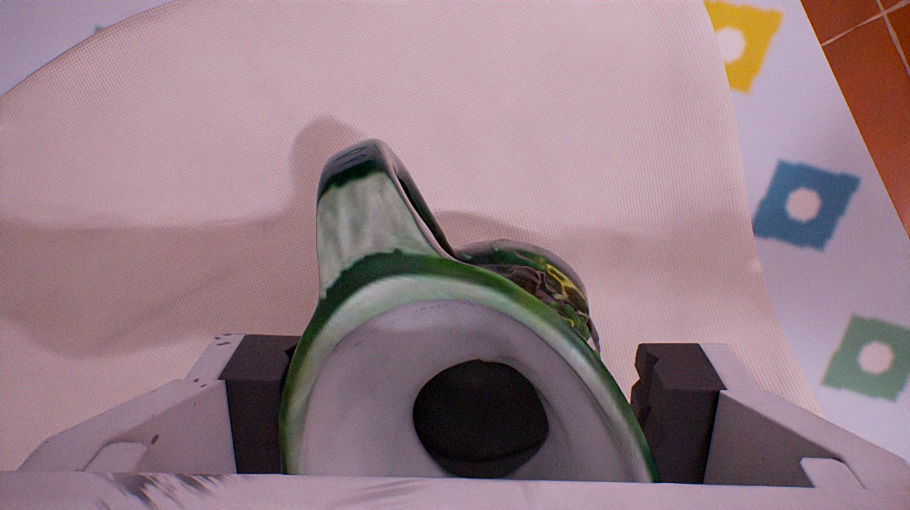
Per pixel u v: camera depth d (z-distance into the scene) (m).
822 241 0.194
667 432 0.107
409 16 0.192
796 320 0.198
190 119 0.199
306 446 0.105
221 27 0.195
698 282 0.197
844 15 1.029
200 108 0.199
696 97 0.190
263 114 0.197
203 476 0.072
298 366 0.101
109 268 0.207
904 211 1.061
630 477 0.100
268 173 0.200
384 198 0.102
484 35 0.192
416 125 0.196
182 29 0.196
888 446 0.201
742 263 0.195
